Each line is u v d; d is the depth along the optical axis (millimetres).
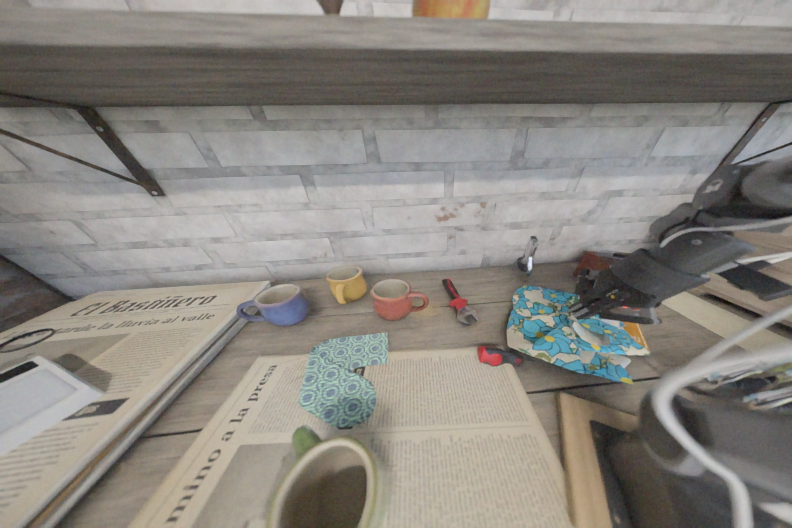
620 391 291
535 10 316
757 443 110
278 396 295
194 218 458
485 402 282
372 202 479
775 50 206
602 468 208
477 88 289
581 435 235
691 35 193
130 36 162
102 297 460
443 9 189
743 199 184
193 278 557
